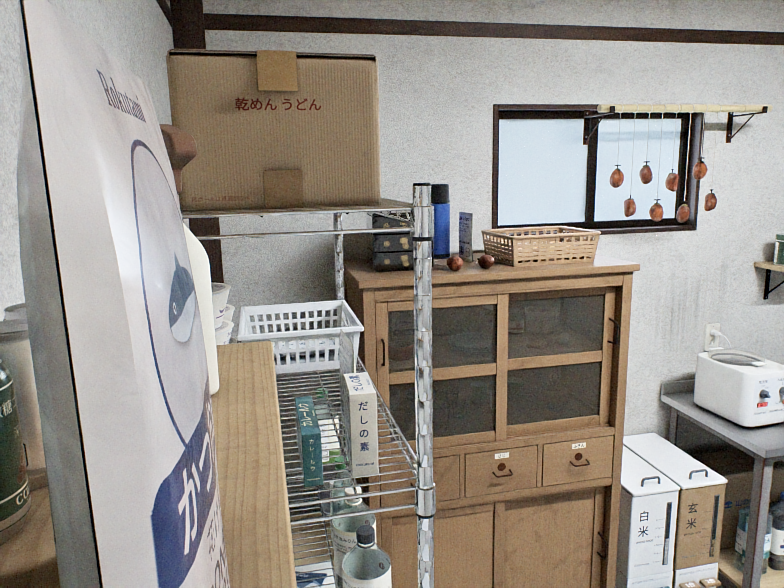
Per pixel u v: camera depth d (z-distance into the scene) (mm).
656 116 2381
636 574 2171
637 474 2229
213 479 248
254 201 786
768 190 2497
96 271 156
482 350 1891
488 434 1943
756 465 2109
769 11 2346
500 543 2030
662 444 2464
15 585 290
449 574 2015
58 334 153
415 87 2101
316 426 871
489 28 2116
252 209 786
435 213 2098
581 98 2243
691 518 2178
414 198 775
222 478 388
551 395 2005
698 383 2382
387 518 1918
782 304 2621
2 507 315
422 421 829
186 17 1899
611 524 2105
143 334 174
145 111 262
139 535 174
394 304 1791
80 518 165
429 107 2125
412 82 2096
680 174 2455
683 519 2171
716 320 2561
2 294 541
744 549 2274
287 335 1323
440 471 1920
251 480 385
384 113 2094
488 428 1947
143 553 176
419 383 820
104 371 161
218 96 752
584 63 2220
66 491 165
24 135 145
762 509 2113
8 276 556
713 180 2431
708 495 2176
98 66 190
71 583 173
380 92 2078
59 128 147
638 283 2443
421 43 2078
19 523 329
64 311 210
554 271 1858
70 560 171
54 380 158
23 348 361
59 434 162
